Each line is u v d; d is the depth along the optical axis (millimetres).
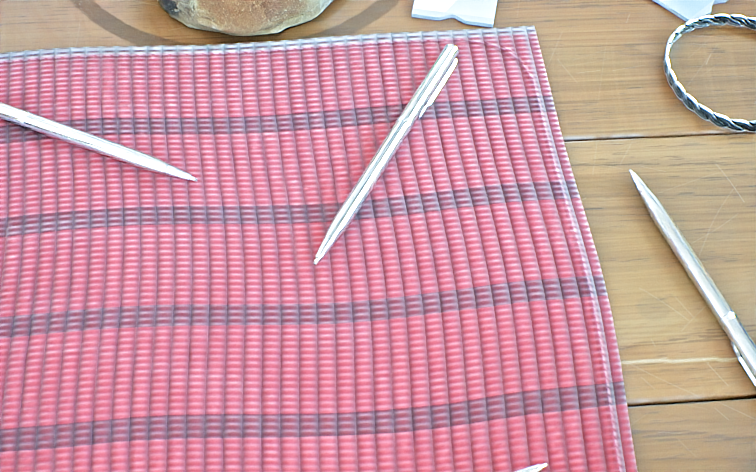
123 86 618
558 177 588
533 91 619
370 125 606
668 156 601
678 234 565
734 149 605
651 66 635
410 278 556
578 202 580
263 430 512
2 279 553
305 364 531
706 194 588
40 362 529
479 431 513
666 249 570
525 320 543
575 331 540
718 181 593
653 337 543
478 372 529
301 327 541
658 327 546
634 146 605
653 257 567
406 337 539
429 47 636
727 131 612
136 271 557
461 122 607
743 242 573
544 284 554
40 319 541
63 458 504
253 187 584
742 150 604
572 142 606
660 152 603
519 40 640
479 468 503
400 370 529
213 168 590
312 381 526
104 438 509
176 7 636
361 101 614
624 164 598
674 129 611
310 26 648
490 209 577
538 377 527
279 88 618
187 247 564
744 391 528
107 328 539
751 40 647
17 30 644
